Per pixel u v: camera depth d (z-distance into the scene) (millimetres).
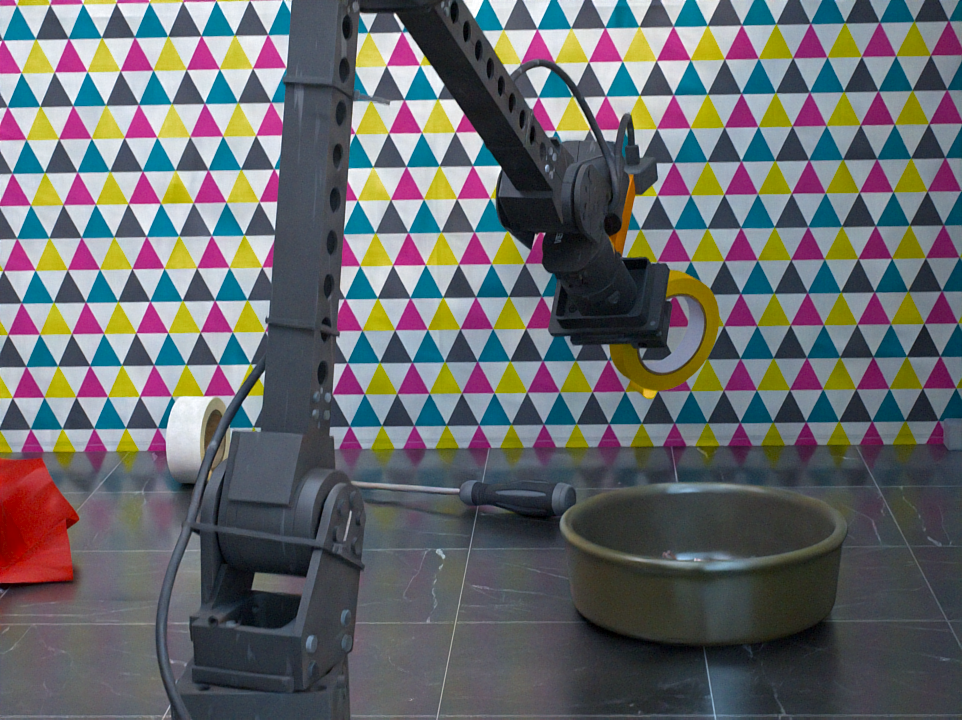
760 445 2022
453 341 2016
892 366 1999
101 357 2039
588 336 1812
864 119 1949
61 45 1974
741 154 1962
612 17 1941
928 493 1837
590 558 1470
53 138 1994
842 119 1950
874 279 1981
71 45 1974
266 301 2018
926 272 1977
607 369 2014
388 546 1715
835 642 1460
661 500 1623
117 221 2008
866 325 1991
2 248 2020
